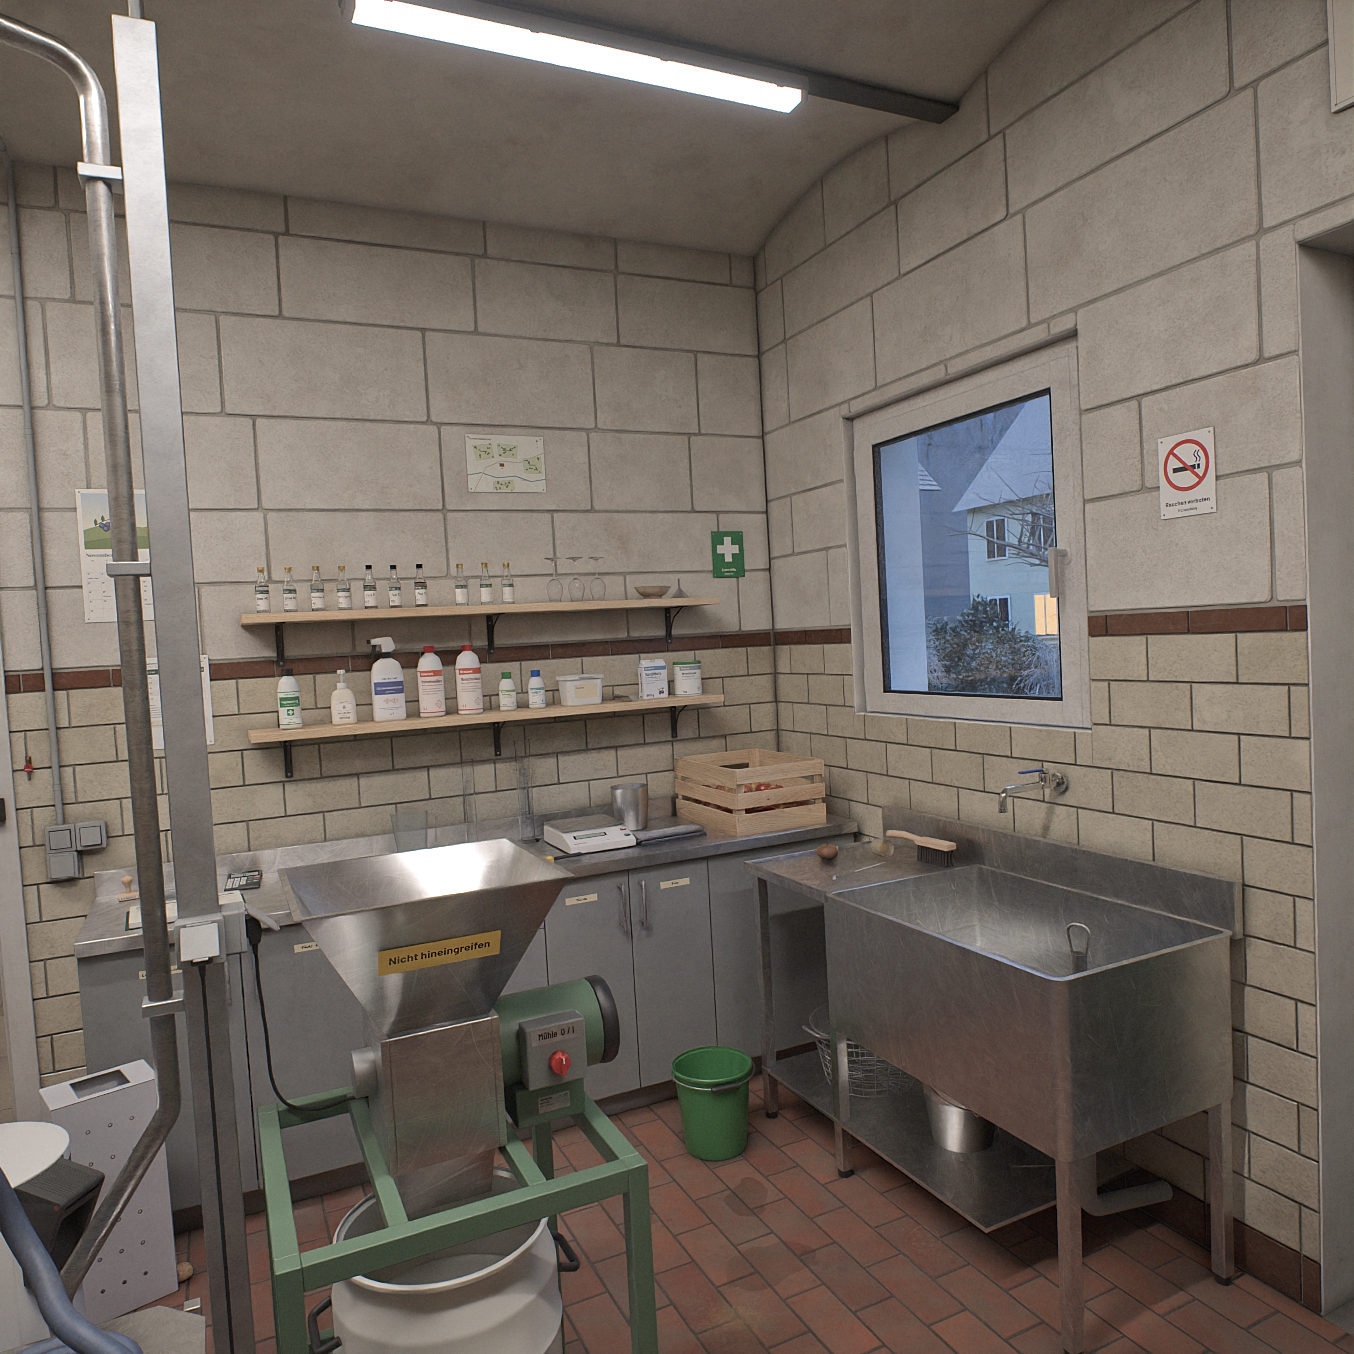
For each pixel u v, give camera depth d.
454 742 3.590
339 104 2.957
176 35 2.588
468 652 3.466
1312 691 2.148
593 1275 2.504
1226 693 2.319
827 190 3.605
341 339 3.399
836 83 2.792
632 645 3.888
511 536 3.671
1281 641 2.190
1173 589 2.428
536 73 2.843
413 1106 1.626
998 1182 2.519
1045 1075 2.098
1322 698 2.164
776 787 3.740
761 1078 3.565
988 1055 2.255
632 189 3.577
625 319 3.855
